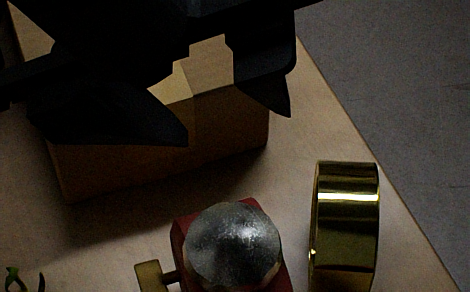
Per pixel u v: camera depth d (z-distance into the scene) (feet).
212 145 2.368
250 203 2.013
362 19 5.978
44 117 1.635
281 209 2.372
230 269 1.832
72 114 1.627
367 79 5.760
